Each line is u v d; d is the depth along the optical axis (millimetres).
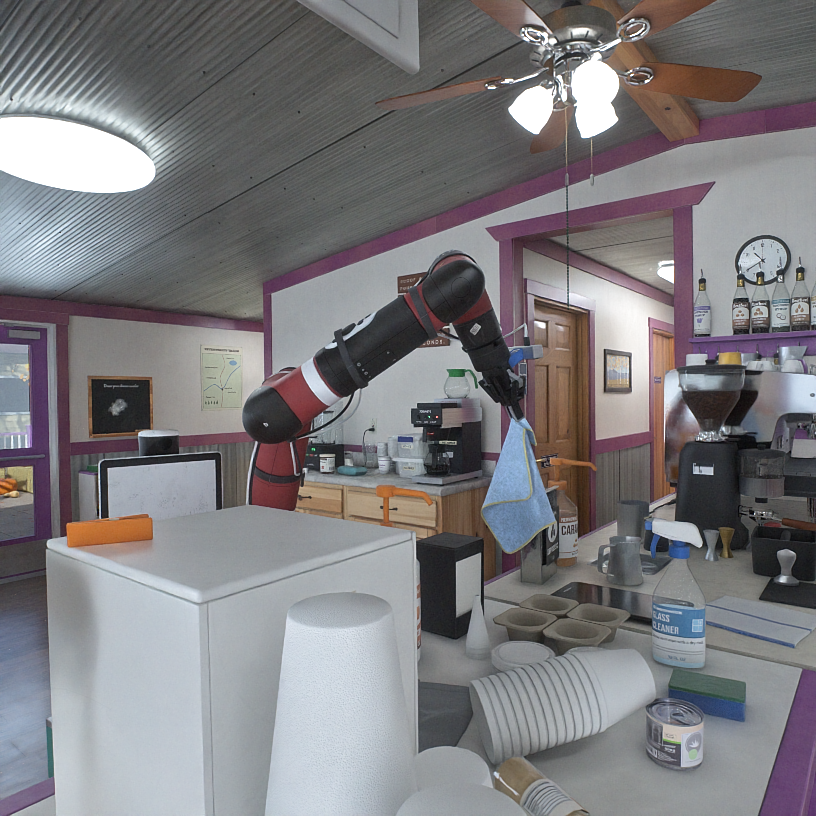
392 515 3486
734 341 2909
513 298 3656
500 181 3534
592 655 852
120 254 4066
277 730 403
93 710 543
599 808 725
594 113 1900
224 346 6222
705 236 2995
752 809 714
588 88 1735
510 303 3658
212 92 2376
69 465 5020
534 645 1094
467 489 3482
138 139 2659
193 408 5950
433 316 991
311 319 4762
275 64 2257
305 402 1030
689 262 3028
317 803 376
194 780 443
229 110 2515
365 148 2978
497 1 1548
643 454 5585
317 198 3513
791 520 1875
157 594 468
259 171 3092
